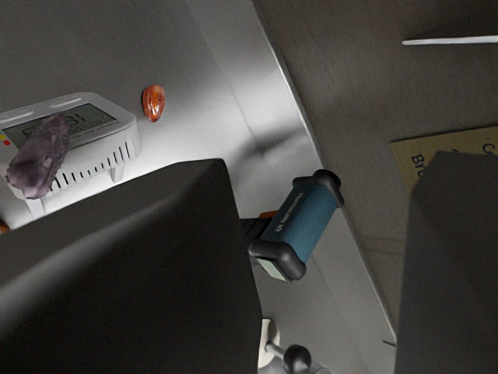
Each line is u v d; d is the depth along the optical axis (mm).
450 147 313
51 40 315
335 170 436
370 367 664
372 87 334
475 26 207
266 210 495
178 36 406
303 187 333
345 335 621
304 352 411
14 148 223
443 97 295
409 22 278
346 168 421
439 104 300
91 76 338
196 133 419
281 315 509
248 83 428
